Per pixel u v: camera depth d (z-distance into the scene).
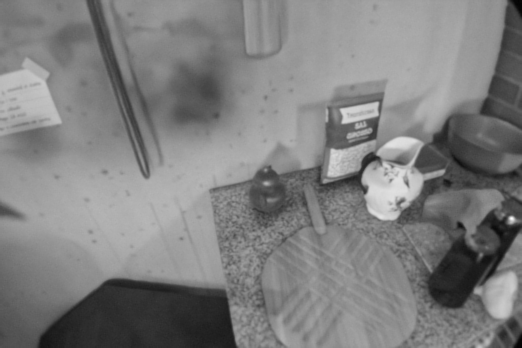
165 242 0.682
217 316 0.735
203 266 0.773
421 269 0.404
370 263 0.418
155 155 0.538
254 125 0.554
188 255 0.730
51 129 0.455
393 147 0.461
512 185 0.536
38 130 0.450
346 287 0.389
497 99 0.631
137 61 0.432
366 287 0.385
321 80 0.532
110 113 0.469
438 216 0.476
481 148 0.514
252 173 0.623
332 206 0.537
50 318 0.757
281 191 0.524
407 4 0.479
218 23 0.430
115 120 0.478
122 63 0.428
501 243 0.322
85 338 0.564
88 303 0.649
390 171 0.434
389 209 0.458
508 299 0.300
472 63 0.593
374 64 0.539
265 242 0.477
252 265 0.440
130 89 0.455
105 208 0.580
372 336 0.329
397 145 0.458
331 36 0.486
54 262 0.632
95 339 0.538
